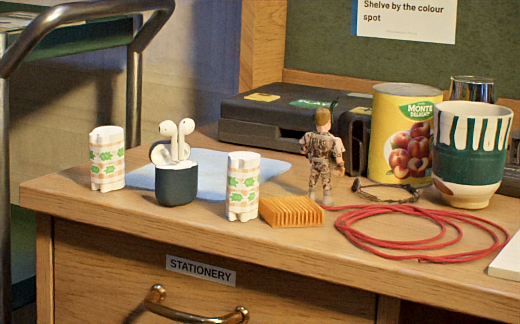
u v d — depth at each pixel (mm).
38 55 1407
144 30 1563
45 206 1097
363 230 1001
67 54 1461
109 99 1738
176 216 1021
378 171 1161
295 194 1110
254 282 1008
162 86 1679
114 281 1098
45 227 1130
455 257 937
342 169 1052
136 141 1623
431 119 1140
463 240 984
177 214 1027
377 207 1053
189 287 1049
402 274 902
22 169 1868
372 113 1166
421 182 1154
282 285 993
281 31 1495
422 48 1405
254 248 974
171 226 1018
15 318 1952
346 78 1466
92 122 1766
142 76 1695
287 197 1045
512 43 1342
